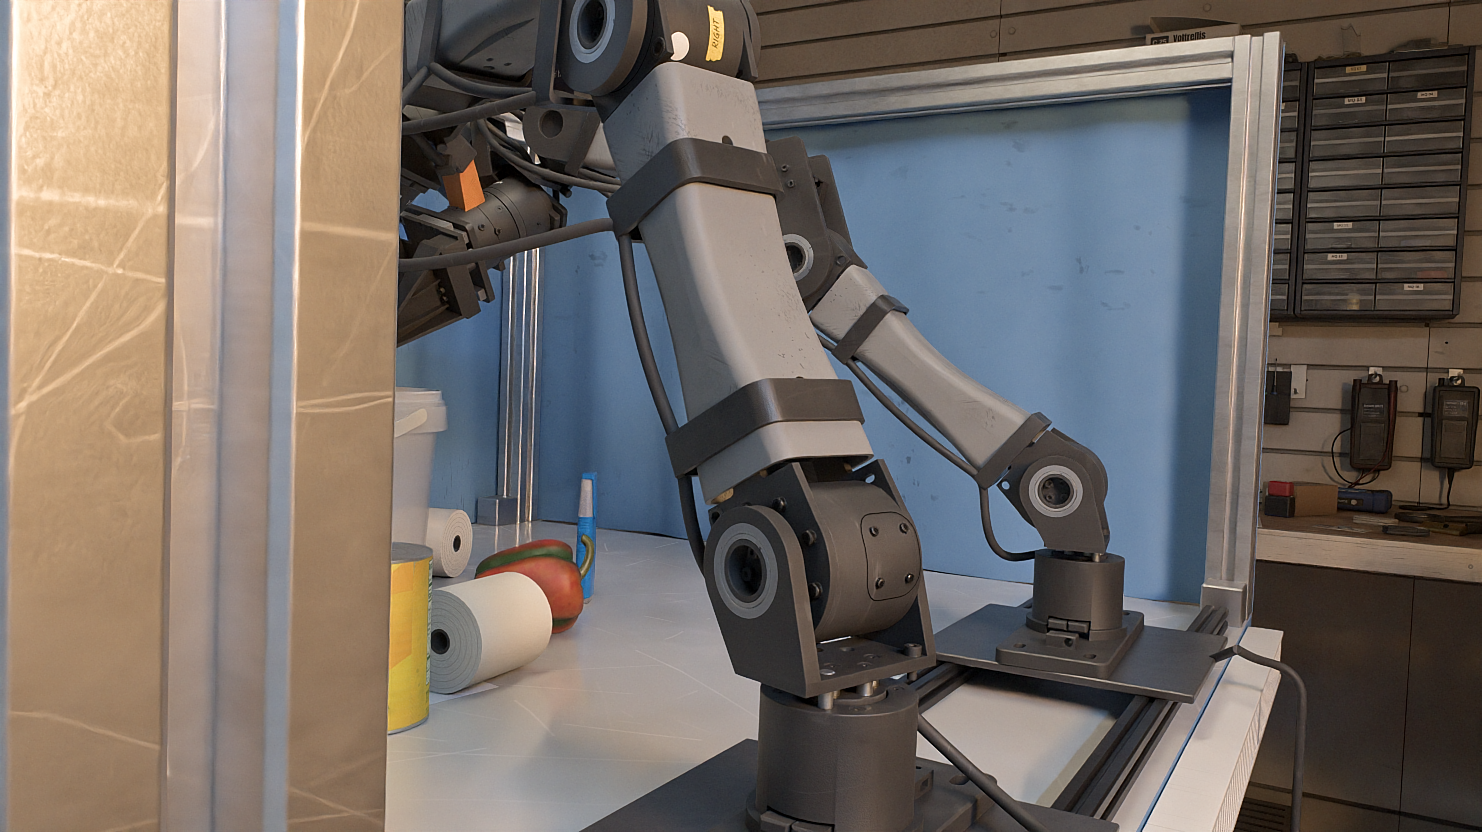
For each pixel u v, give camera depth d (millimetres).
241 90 104
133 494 90
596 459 1467
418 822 515
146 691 92
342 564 109
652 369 482
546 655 817
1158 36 2535
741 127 503
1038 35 2820
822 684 405
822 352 481
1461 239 2249
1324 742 2523
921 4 2975
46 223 83
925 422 1234
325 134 104
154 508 92
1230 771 631
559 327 1509
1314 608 2528
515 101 529
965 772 470
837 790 410
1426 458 2423
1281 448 2557
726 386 449
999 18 2870
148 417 91
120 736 90
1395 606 2448
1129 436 1120
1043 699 750
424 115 753
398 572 630
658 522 1435
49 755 85
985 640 803
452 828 510
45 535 84
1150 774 613
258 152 103
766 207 501
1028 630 797
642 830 453
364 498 111
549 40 519
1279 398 2531
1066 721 703
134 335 89
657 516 1436
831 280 843
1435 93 2270
